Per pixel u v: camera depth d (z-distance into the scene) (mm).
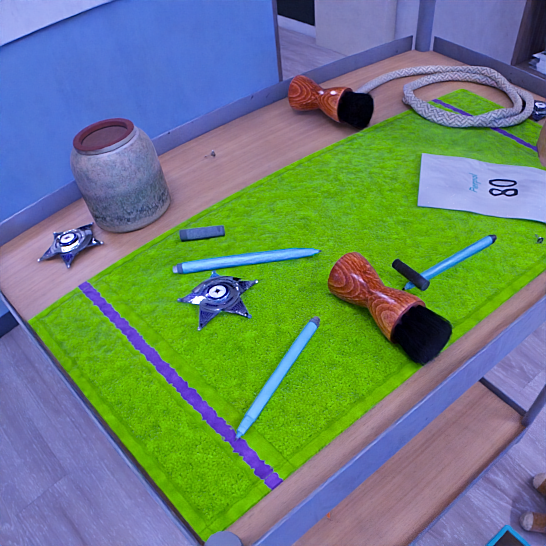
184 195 442
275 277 382
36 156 1100
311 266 387
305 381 339
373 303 334
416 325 317
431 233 403
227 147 477
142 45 1066
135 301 377
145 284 384
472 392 1055
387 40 2011
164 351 354
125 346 357
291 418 327
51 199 430
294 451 318
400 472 980
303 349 351
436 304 367
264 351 351
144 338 360
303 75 517
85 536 1150
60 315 375
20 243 425
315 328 350
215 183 448
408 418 313
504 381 1308
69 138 1126
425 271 372
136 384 342
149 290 381
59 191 430
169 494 307
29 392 1332
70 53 969
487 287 376
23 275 404
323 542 925
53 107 1038
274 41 1296
